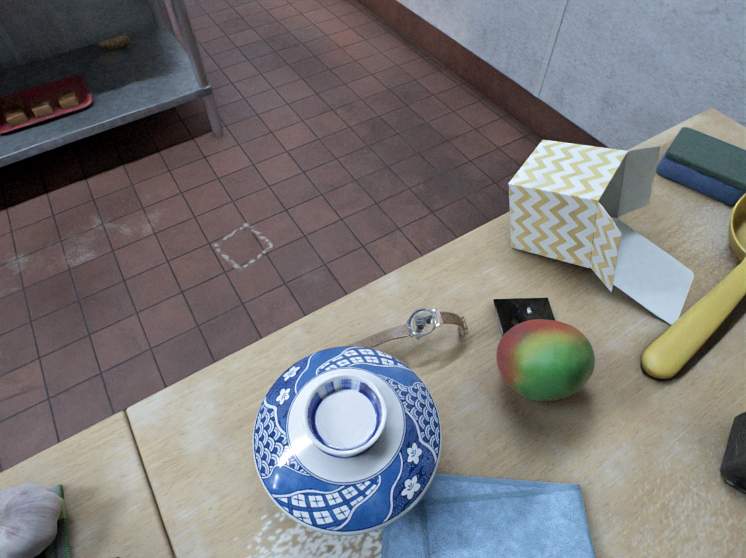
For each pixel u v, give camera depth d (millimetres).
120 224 1730
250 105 2157
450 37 2214
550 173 431
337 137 2016
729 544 328
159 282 1574
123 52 1990
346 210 1764
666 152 534
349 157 1940
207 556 327
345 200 1794
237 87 2244
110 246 1668
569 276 468
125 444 373
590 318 439
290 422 285
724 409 386
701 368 408
